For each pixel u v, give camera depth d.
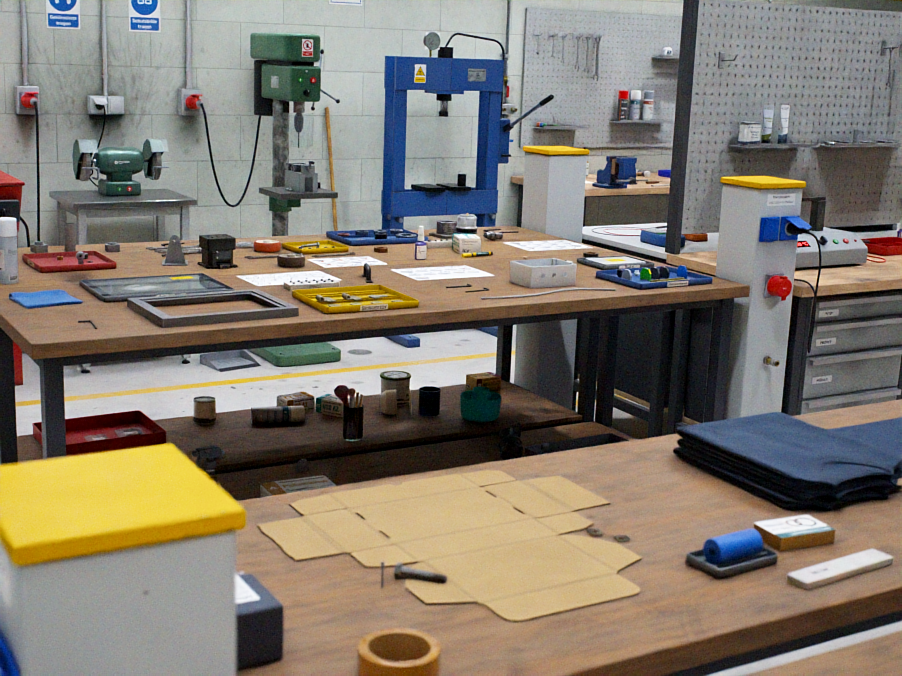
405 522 2.067
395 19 7.363
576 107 8.104
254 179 7.131
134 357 3.349
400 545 1.972
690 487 2.295
